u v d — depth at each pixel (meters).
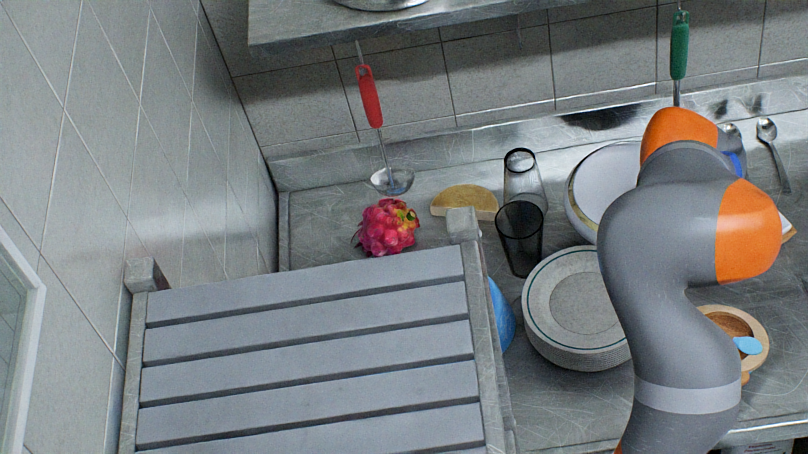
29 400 1.050
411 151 2.286
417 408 1.193
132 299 1.378
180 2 1.838
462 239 1.306
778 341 1.968
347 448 1.167
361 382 1.212
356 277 1.298
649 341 1.411
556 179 2.265
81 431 1.159
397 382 1.205
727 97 2.231
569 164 2.283
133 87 1.516
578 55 2.147
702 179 1.489
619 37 2.118
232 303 1.303
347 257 2.227
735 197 1.377
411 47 2.100
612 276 1.416
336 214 2.299
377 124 1.856
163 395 1.242
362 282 1.293
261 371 1.241
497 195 2.264
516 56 2.137
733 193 1.384
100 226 1.308
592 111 2.233
